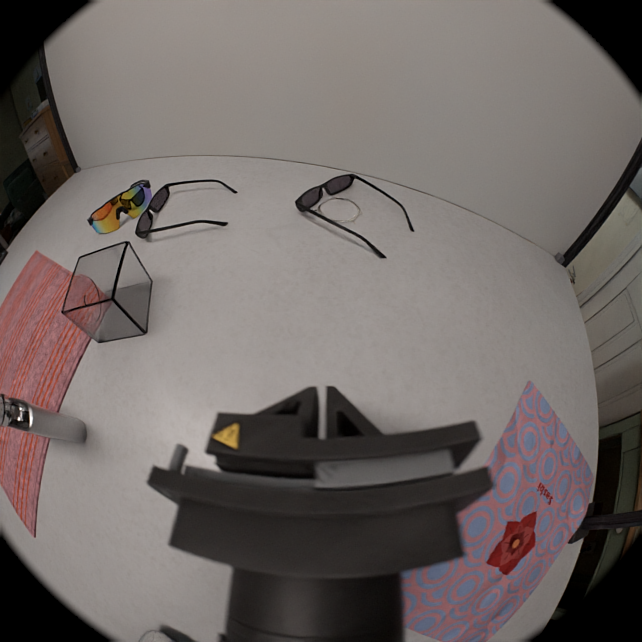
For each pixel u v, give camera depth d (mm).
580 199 258
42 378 177
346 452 64
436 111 279
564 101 139
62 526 89
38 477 108
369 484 56
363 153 391
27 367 176
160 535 132
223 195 369
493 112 235
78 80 202
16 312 213
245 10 164
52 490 111
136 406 196
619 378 546
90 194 399
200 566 122
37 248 302
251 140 414
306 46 230
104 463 156
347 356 245
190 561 123
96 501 130
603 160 163
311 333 255
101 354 217
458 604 95
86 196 396
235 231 324
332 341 252
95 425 175
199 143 431
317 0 147
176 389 212
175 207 352
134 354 223
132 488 151
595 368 757
